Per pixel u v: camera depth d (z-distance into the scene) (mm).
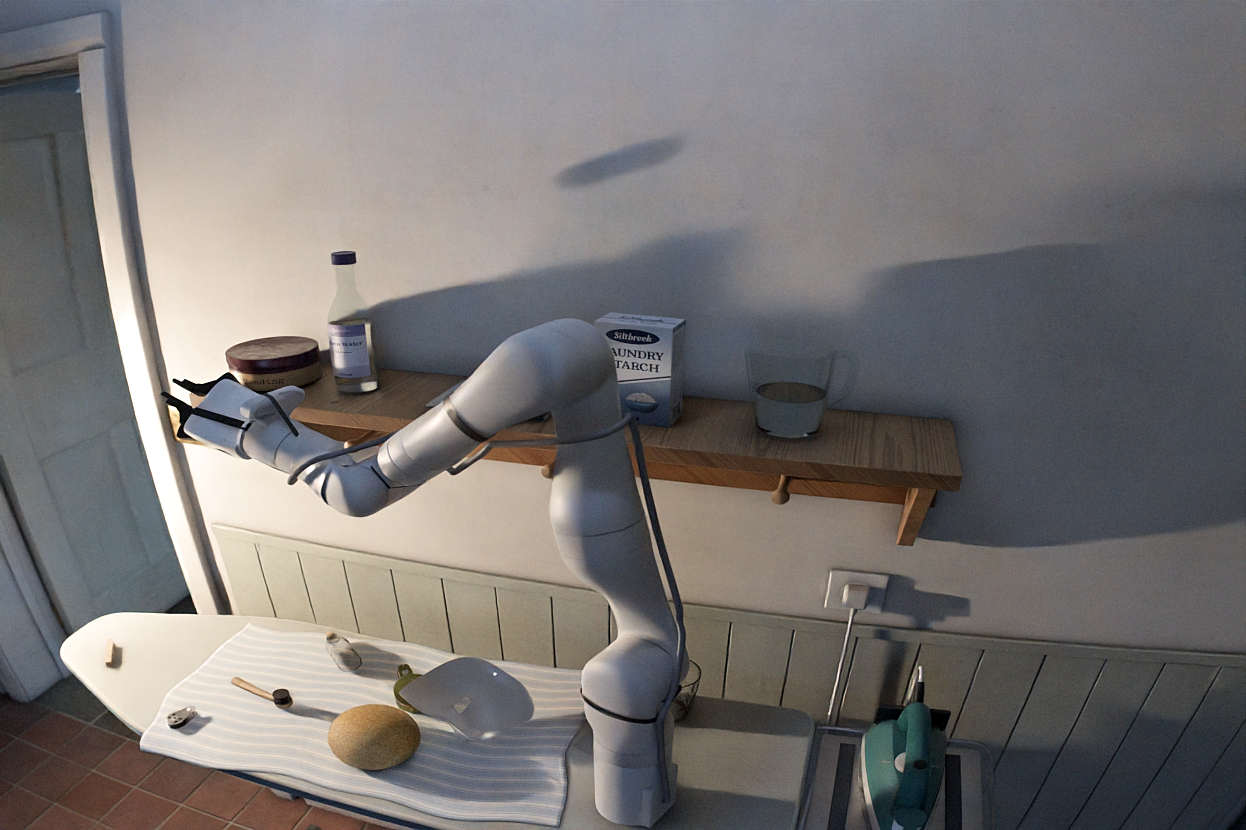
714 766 1082
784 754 1104
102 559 2375
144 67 1149
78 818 1718
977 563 1153
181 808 1808
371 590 1467
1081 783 1273
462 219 1129
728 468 972
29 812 1707
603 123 1027
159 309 1334
